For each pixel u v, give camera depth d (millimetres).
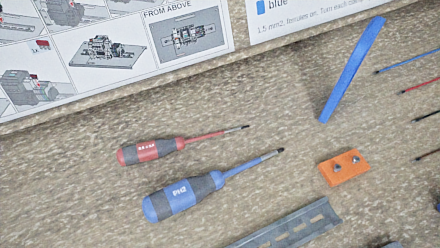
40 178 397
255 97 473
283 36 508
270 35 505
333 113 457
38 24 381
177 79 462
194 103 466
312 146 425
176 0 428
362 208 377
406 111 460
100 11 399
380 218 371
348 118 452
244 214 372
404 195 387
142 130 439
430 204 381
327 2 517
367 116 454
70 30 396
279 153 419
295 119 451
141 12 418
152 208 342
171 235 358
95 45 414
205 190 364
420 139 433
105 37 415
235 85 487
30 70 399
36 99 416
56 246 352
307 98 473
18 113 416
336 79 494
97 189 389
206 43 470
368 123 447
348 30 561
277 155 417
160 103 466
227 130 433
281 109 461
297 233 359
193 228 363
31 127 441
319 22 529
